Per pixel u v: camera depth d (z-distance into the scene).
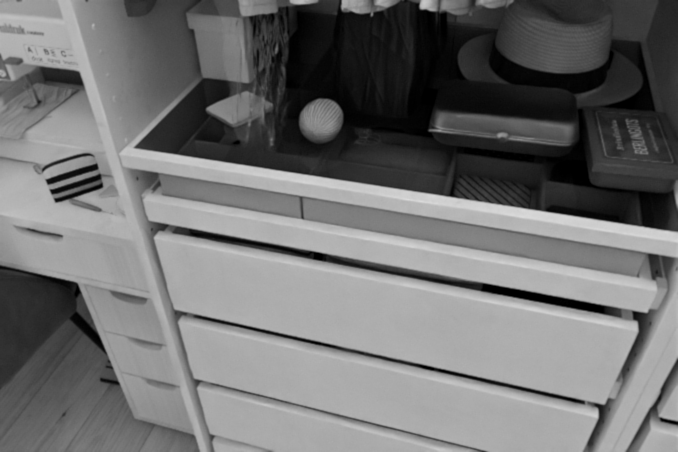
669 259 0.730
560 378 0.838
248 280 0.900
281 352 0.992
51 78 1.537
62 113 1.214
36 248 1.131
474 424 0.964
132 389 1.489
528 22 0.871
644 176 0.697
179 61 0.922
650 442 0.868
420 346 0.882
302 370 1.008
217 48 0.936
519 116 0.757
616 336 0.760
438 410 0.968
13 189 1.149
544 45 0.865
